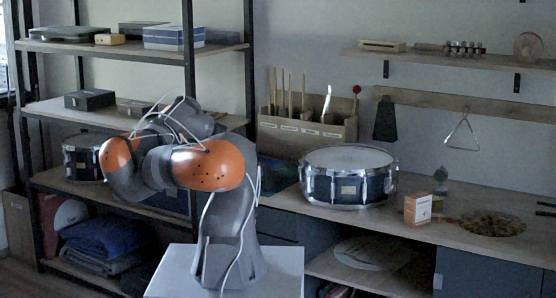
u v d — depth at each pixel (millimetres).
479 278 2324
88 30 3533
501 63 2498
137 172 2252
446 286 2404
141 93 3917
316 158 2772
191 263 2225
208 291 2041
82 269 3944
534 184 2757
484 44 2740
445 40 2831
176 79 3737
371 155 2799
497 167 2832
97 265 3894
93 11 3986
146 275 3713
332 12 3101
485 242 2323
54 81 4346
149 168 2150
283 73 3270
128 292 3637
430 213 2496
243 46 3319
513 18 2647
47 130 4480
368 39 2861
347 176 2592
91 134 4017
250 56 3375
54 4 4174
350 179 2608
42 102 3929
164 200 3357
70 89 4272
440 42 2845
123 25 3597
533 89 2669
